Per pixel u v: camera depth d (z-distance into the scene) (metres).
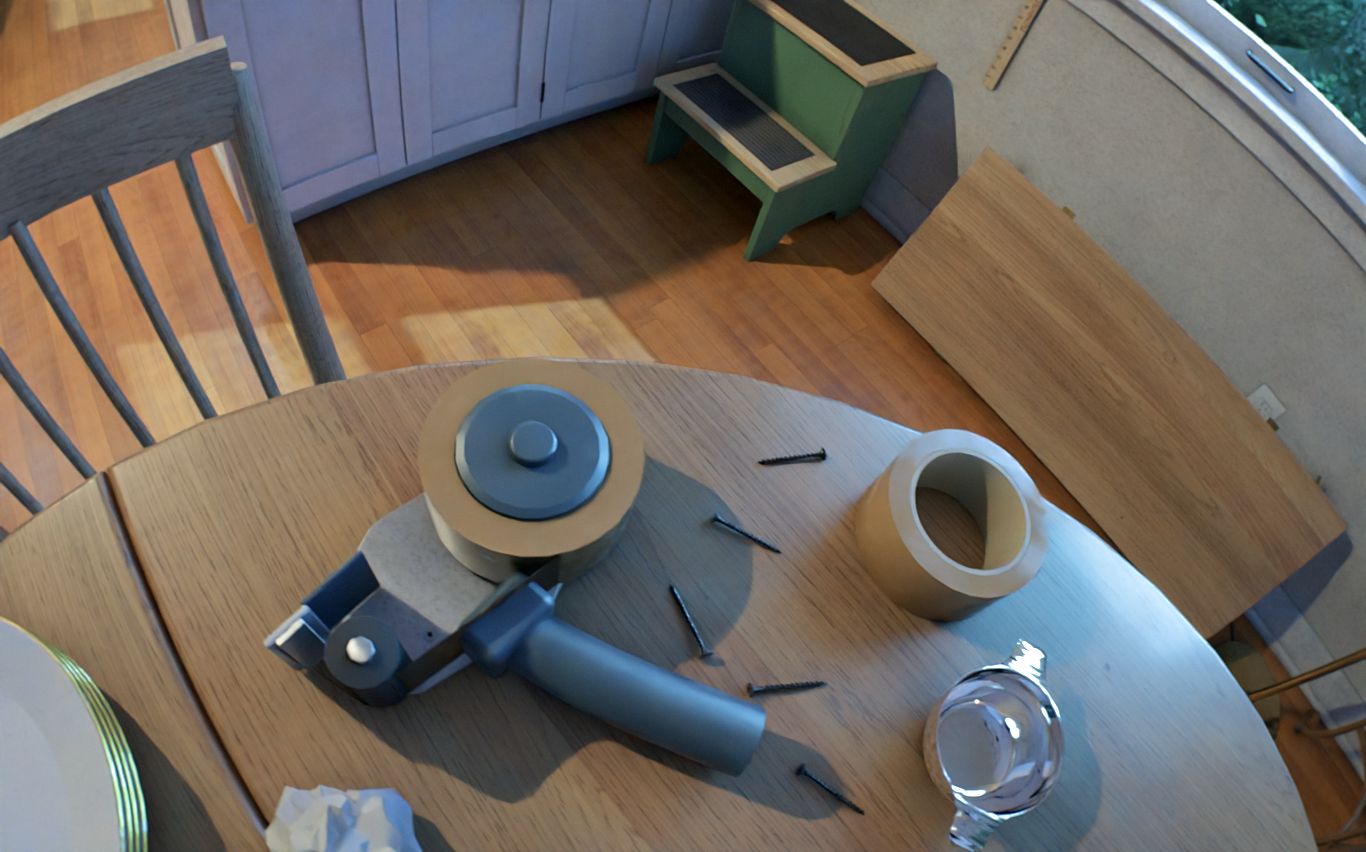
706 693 0.335
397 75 1.229
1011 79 1.348
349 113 1.231
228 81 0.416
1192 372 1.238
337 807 0.263
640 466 0.374
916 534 0.394
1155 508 1.318
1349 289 0.985
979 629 0.423
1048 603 0.443
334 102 1.189
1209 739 0.410
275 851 0.253
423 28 1.184
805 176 1.442
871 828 0.349
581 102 1.614
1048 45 1.246
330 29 1.066
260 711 0.316
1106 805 0.375
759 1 1.386
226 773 0.296
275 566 0.356
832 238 1.717
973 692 0.392
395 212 1.486
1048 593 0.446
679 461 0.442
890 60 1.358
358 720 0.327
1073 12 1.169
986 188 1.414
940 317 1.523
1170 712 0.416
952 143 1.540
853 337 1.562
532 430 0.360
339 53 1.116
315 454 0.394
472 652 0.326
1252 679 1.294
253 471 0.380
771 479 0.449
